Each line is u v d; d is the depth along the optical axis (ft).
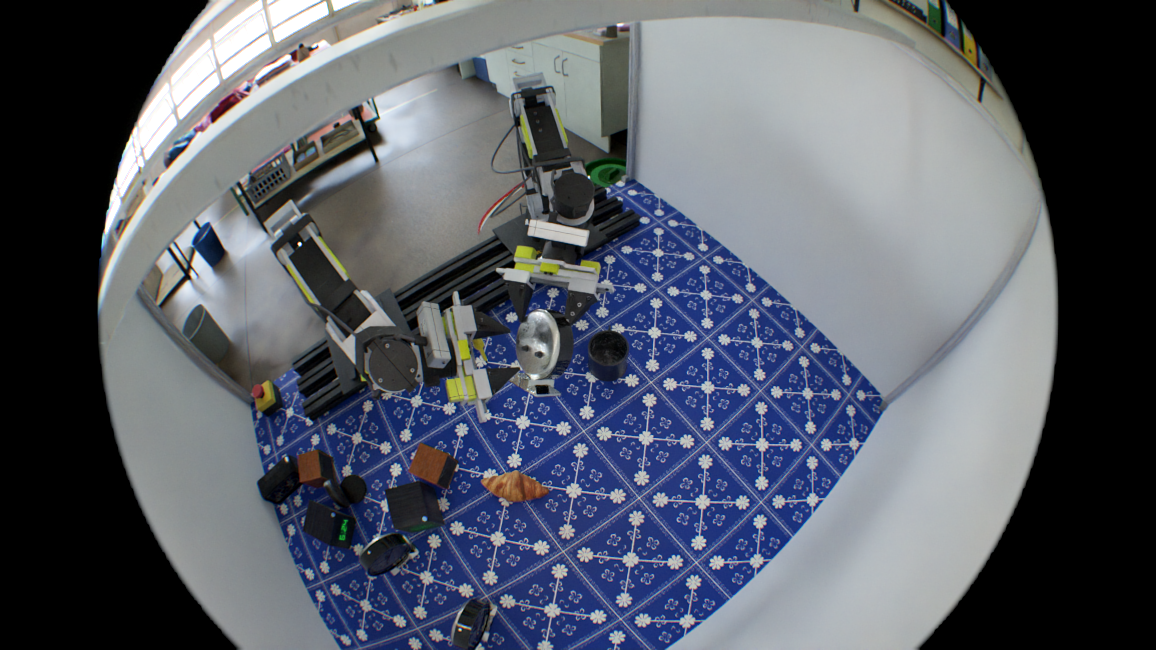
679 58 2.649
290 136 0.233
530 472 2.445
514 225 3.576
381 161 9.408
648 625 1.791
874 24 0.647
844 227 2.266
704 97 2.713
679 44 2.549
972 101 0.836
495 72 10.363
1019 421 0.464
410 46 0.250
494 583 1.994
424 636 1.718
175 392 1.517
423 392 2.803
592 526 2.218
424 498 2.103
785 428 2.496
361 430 2.613
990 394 0.834
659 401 2.701
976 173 1.100
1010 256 1.032
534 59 8.415
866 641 0.482
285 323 6.328
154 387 1.237
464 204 7.904
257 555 1.513
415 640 1.689
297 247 1.762
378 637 1.656
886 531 1.010
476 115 10.450
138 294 1.258
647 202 3.923
